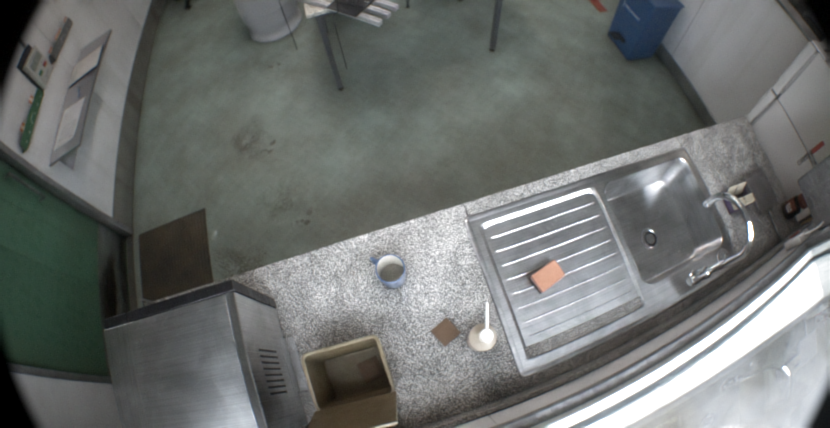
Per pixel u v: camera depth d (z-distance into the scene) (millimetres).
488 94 2445
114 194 2042
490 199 1215
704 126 2350
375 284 1133
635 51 2452
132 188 2292
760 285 774
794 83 1020
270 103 2490
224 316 820
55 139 1439
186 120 2493
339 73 2551
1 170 1015
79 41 1685
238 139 2399
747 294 769
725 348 686
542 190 1220
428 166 2271
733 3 1604
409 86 2484
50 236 1371
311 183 2259
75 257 1563
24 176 1203
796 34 1215
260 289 1135
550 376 1020
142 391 747
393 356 1059
